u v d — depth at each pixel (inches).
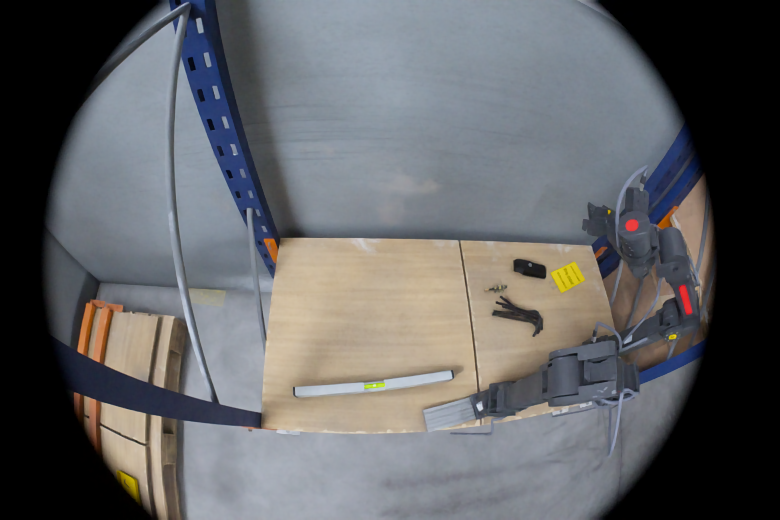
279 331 32.35
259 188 29.44
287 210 35.80
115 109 19.38
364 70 21.01
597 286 37.12
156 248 41.70
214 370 47.65
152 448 34.21
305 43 18.57
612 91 19.62
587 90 20.36
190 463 38.67
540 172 30.27
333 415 28.50
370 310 34.17
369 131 26.42
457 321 34.02
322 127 25.80
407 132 26.56
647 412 44.55
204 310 52.81
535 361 31.92
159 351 42.66
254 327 52.14
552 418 46.07
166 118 14.00
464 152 28.51
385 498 39.50
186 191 31.44
